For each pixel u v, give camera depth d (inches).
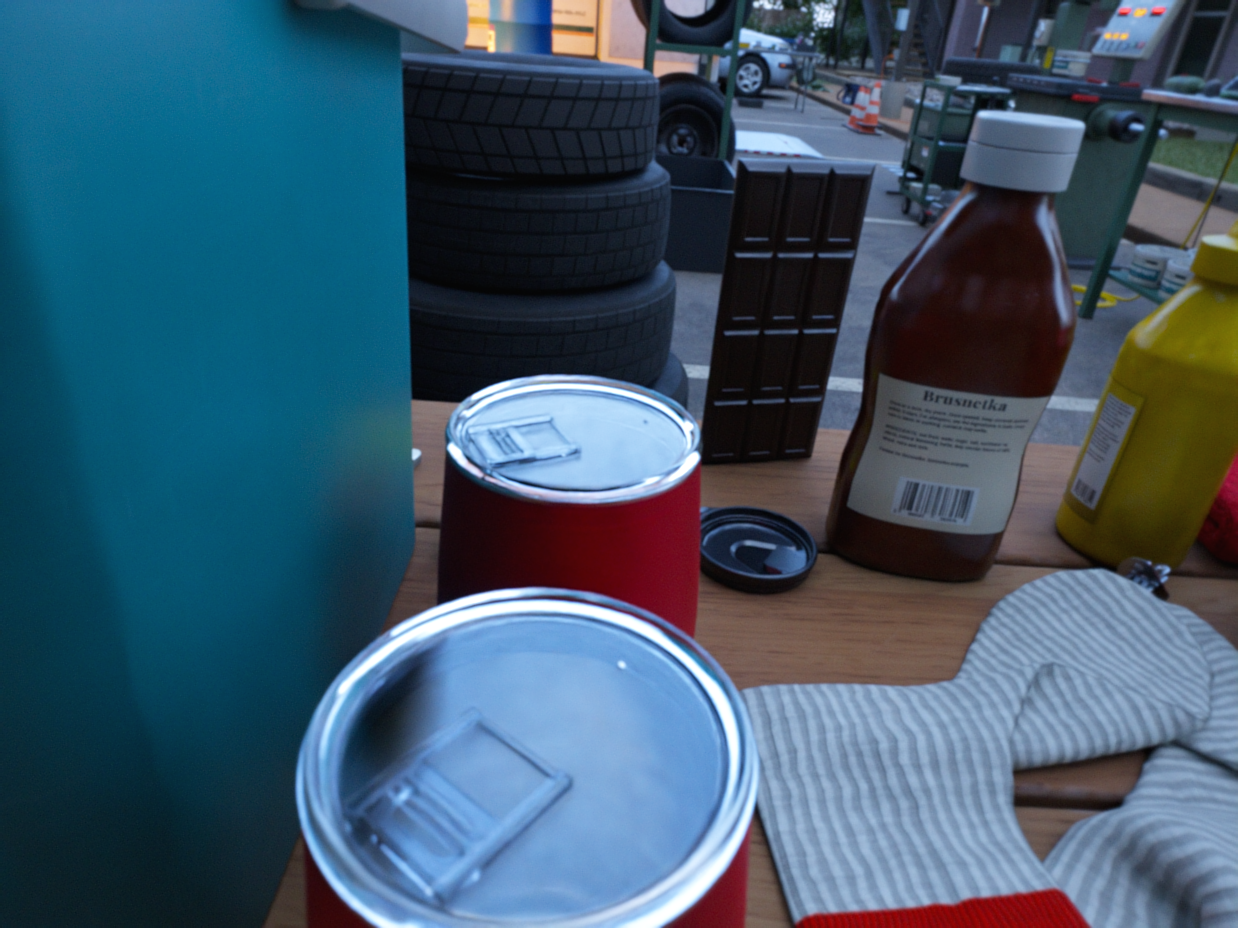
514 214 57.22
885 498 14.63
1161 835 9.53
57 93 4.45
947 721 11.13
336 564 10.15
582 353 61.17
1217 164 315.05
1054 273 12.68
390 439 12.31
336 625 10.37
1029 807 11.29
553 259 59.29
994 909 9.24
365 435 10.95
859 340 116.72
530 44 175.43
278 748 8.66
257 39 6.75
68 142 4.57
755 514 16.35
